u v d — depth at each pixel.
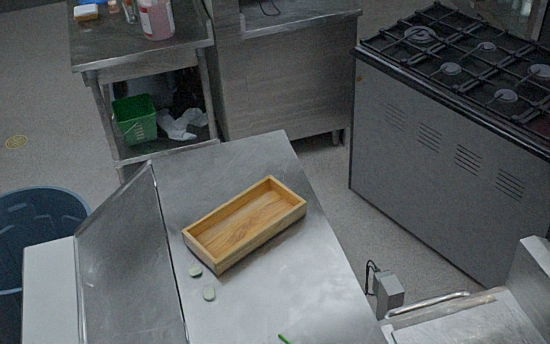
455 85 2.431
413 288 2.852
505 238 2.532
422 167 2.747
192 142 3.358
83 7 3.147
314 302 1.453
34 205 2.546
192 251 1.594
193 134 3.410
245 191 1.672
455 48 2.652
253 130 3.351
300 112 3.360
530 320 1.903
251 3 3.152
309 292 1.475
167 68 3.075
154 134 3.369
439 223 2.837
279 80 3.184
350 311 1.428
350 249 3.050
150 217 1.734
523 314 1.920
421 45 2.724
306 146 3.659
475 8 4.116
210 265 1.530
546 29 3.597
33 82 4.374
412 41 2.749
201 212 1.697
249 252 1.569
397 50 2.706
